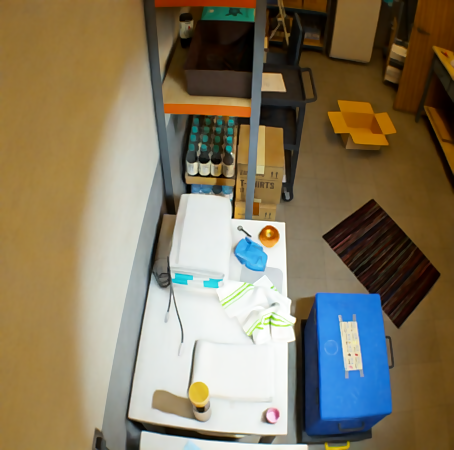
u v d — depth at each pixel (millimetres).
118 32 957
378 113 3849
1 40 434
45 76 595
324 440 1805
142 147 1342
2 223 500
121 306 1172
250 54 1695
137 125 1253
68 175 745
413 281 2574
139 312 1406
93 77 827
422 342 2276
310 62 4448
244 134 2372
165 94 1489
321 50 4681
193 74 1400
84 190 840
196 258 1374
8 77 474
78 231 816
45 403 627
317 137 3536
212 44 1755
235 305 1460
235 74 1387
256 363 1312
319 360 1738
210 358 1320
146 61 1286
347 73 4340
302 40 3090
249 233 1689
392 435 1910
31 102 559
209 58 1665
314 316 1915
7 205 513
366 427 1735
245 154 2258
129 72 1104
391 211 2992
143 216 1419
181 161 2236
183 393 1261
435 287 2537
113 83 973
